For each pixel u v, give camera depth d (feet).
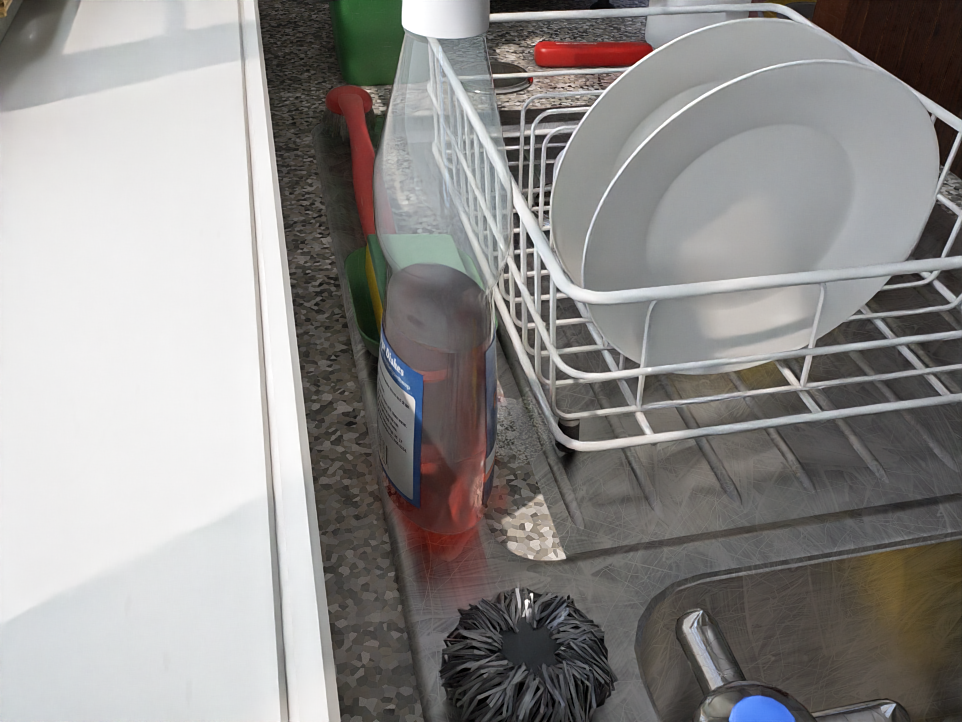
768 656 1.678
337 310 2.105
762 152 1.550
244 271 1.170
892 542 1.594
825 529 1.611
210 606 0.767
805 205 1.647
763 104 1.464
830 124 1.532
